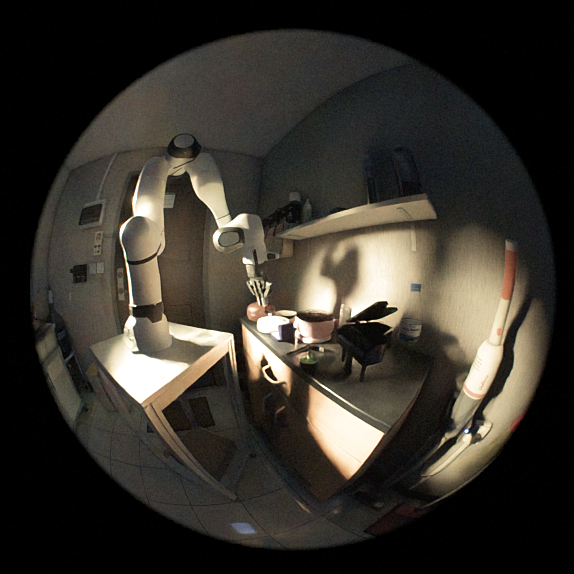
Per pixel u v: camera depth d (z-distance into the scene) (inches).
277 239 36.66
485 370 5.48
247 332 29.16
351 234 24.70
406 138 12.66
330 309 29.63
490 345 5.87
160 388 8.52
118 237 29.52
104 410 15.31
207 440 20.99
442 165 10.17
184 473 11.45
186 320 46.46
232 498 9.73
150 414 6.50
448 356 12.43
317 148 28.42
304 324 20.09
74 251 16.73
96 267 25.16
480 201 7.51
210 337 20.19
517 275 4.69
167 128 22.21
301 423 15.64
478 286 9.70
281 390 19.26
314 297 33.25
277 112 27.93
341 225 22.99
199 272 47.78
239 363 49.63
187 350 15.64
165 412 31.46
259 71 10.89
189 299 46.66
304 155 32.48
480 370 6.03
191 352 15.38
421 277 16.03
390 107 11.57
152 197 12.10
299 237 33.57
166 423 7.69
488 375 5.01
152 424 6.34
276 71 11.50
